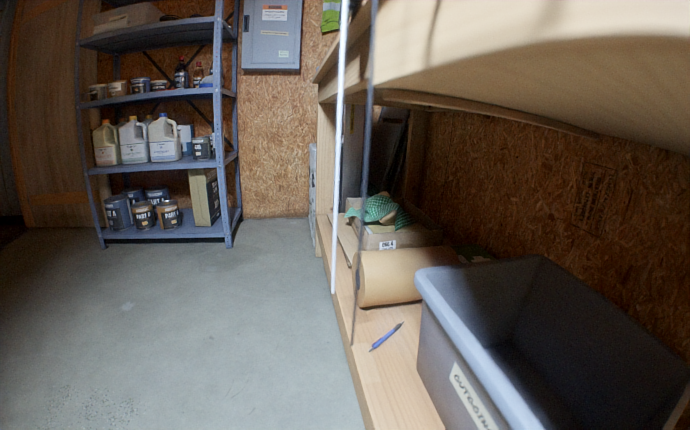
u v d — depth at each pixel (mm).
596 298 361
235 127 1631
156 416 519
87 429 396
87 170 1117
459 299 481
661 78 61
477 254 823
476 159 938
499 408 241
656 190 324
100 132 1130
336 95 736
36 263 1002
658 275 315
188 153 1479
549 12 75
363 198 227
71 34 1025
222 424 549
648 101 100
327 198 1321
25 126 1122
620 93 112
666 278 295
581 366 359
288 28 1381
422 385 466
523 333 523
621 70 78
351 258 877
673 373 175
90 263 1128
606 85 109
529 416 189
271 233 1680
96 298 895
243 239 1575
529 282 519
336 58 620
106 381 563
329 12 1413
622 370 274
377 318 657
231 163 1714
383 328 623
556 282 458
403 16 211
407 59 213
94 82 1204
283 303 1055
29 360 484
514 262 489
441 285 461
